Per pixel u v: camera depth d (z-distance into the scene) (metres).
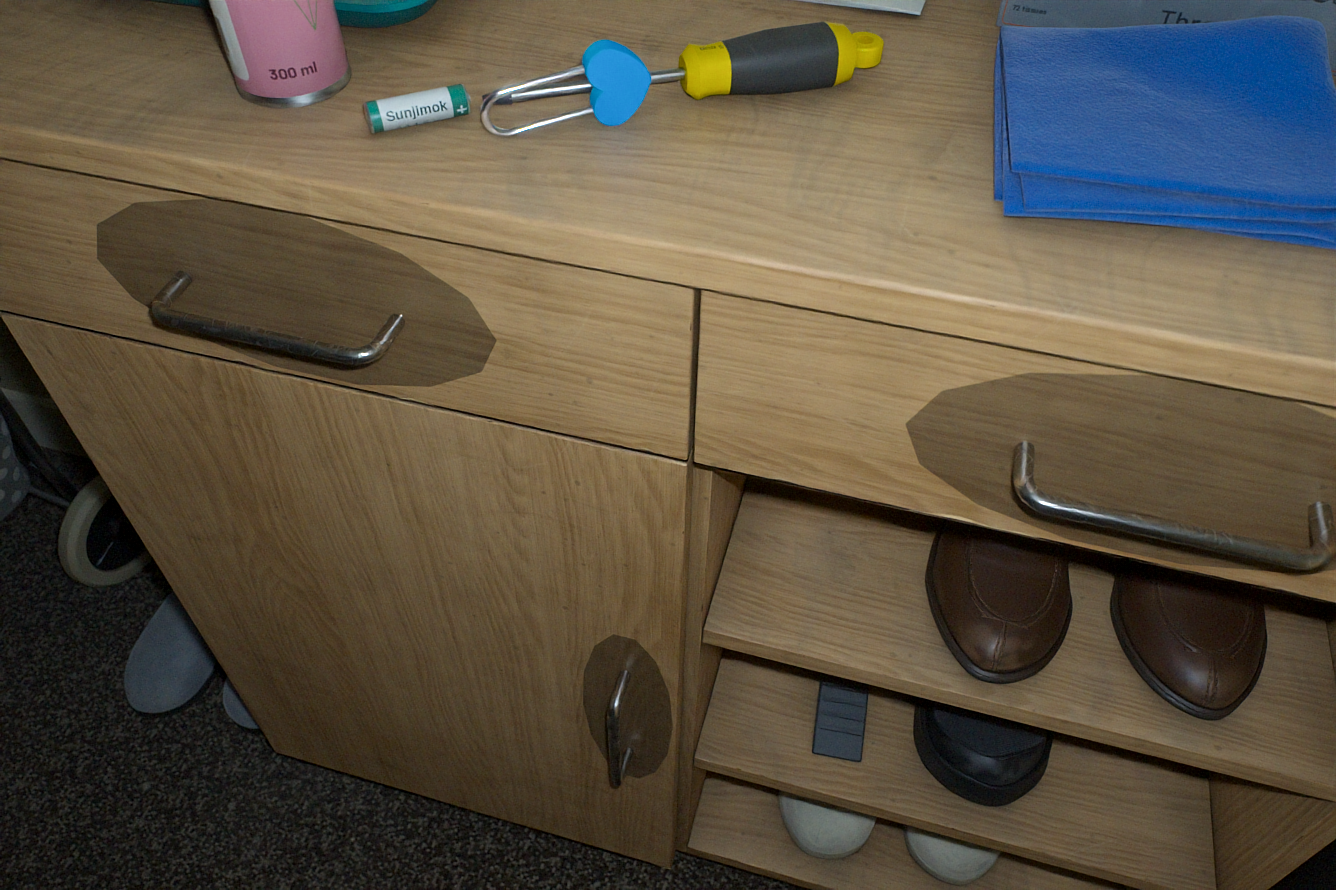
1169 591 0.688
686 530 0.610
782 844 1.026
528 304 0.501
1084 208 0.434
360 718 0.965
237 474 0.699
